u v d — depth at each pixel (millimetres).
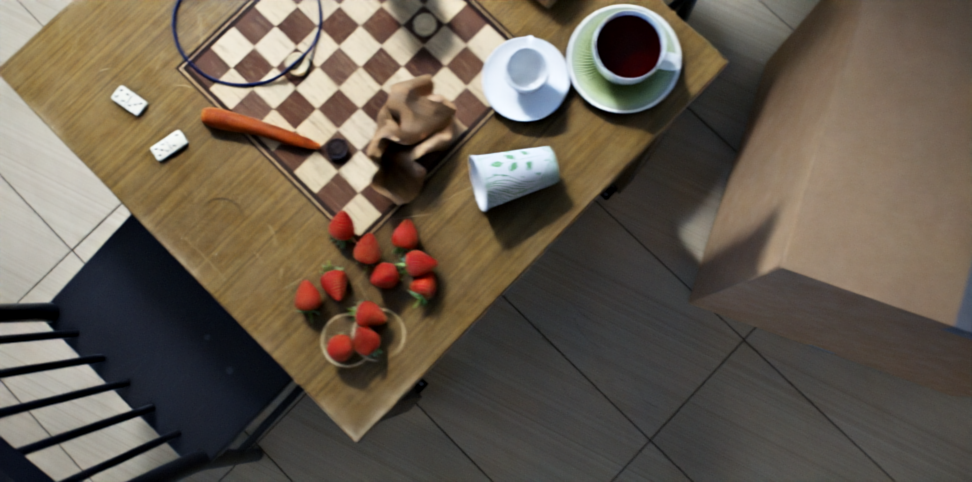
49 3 2044
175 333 1466
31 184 1978
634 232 1941
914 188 1324
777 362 1894
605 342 1905
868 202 1322
